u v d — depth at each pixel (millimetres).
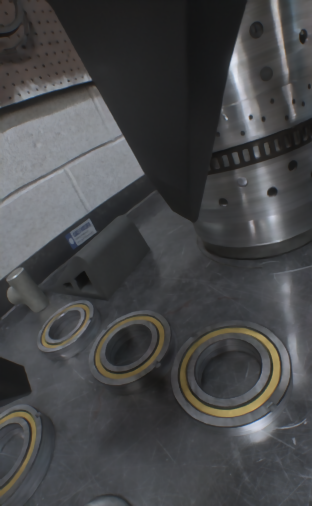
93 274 393
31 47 502
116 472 184
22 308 536
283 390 169
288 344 220
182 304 333
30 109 549
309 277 273
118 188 769
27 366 354
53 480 195
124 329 309
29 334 430
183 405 193
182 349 243
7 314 545
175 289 366
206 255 401
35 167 579
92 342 343
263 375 186
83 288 455
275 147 240
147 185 840
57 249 632
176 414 210
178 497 153
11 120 521
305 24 187
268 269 316
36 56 513
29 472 189
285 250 319
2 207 534
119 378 246
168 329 275
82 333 333
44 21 513
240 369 221
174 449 184
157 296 370
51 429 237
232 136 240
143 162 60
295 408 172
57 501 178
